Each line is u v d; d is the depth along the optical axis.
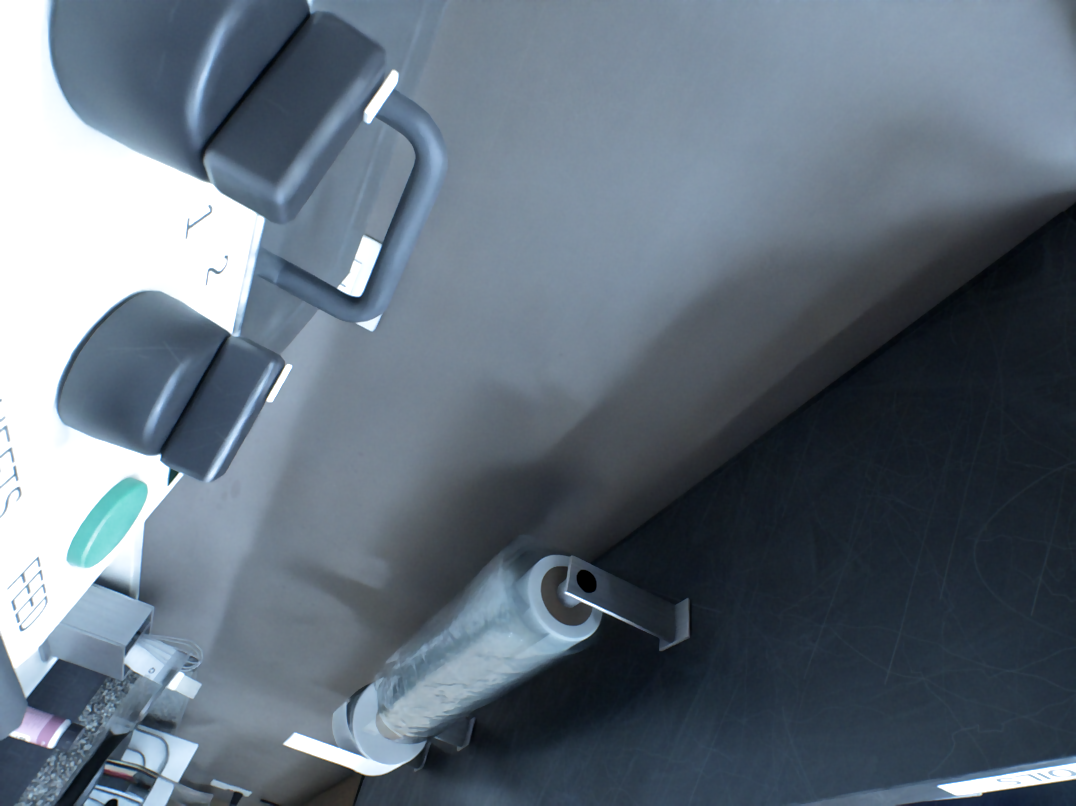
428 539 0.595
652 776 0.347
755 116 0.284
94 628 0.707
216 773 1.583
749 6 0.255
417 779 0.702
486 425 0.465
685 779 0.323
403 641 0.777
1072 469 0.225
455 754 0.635
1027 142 0.271
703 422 0.423
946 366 0.303
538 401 0.437
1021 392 0.259
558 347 0.400
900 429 0.309
